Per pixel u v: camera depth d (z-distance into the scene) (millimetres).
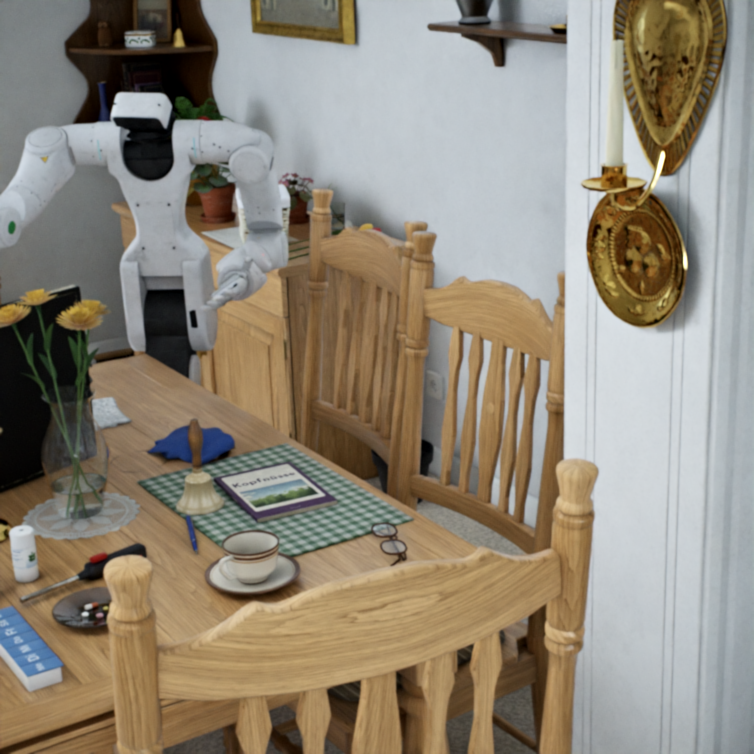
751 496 1828
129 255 3398
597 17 1788
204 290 3424
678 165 1712
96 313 2375
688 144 1690
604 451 1951
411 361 2797
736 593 1861
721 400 1757
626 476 1922
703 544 1825
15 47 5264
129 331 3456
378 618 1509
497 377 2647
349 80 4505
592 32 1802
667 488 1857
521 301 2549
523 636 2609
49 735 1838
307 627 1479
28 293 2376
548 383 2457
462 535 4086
